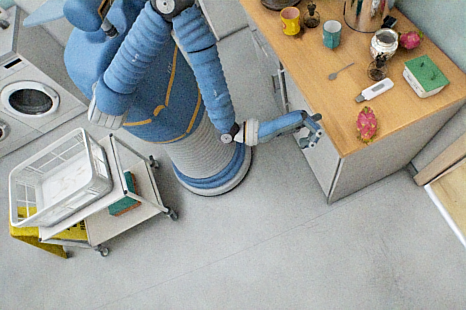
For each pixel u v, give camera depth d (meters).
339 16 1.223
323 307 1.548
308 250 1.698
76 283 1.946
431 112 0.952
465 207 1.572
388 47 0.999
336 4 1.258
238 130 0.862
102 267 1.952
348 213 1.730
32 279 2.041
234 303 1.667
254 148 2.061
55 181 1.554
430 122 1.070
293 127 0.836
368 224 1.675
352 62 1.107
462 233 1.521
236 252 1.793
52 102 2.327
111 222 1.860
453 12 0.917
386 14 1.065
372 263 1.581
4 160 2.658
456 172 1.663
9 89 2.040
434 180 1.626
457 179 1.645
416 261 1.525
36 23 1.938
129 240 1.992
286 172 1.934
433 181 1.665
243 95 2.272
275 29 1.273
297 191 1.864
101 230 1.853
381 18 1.075
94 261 1.985
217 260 1.799
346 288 1.560
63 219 1.456
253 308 1.632
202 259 1.823
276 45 1.231
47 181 1.597
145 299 1.793
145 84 0.963
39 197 1.525
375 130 0.926
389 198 1.705
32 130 2.539
